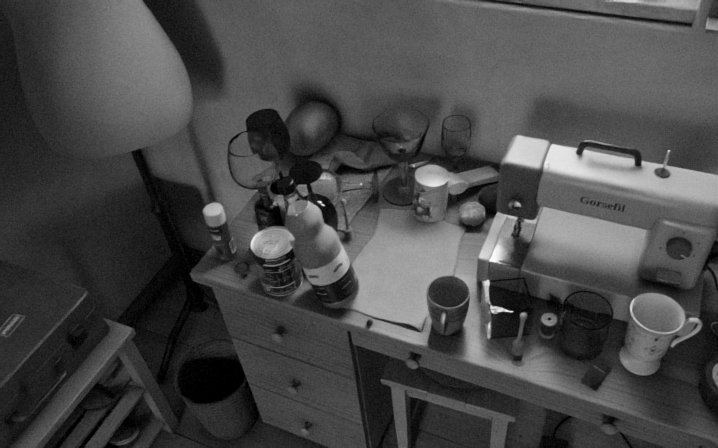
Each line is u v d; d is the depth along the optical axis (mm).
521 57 1327
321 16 1460
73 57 1333
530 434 1859
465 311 1164
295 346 1453
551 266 1216
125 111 1425
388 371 1515
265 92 1693
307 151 1558
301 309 1282
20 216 1720
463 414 1918
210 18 1599
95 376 1544
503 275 1247
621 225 1279
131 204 2103
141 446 1839
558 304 1245
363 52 1479
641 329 1044
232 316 1479
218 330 2200
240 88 1721
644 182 1072
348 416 1587
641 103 1289
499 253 1247
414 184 1393
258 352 1550
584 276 1193
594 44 1247
